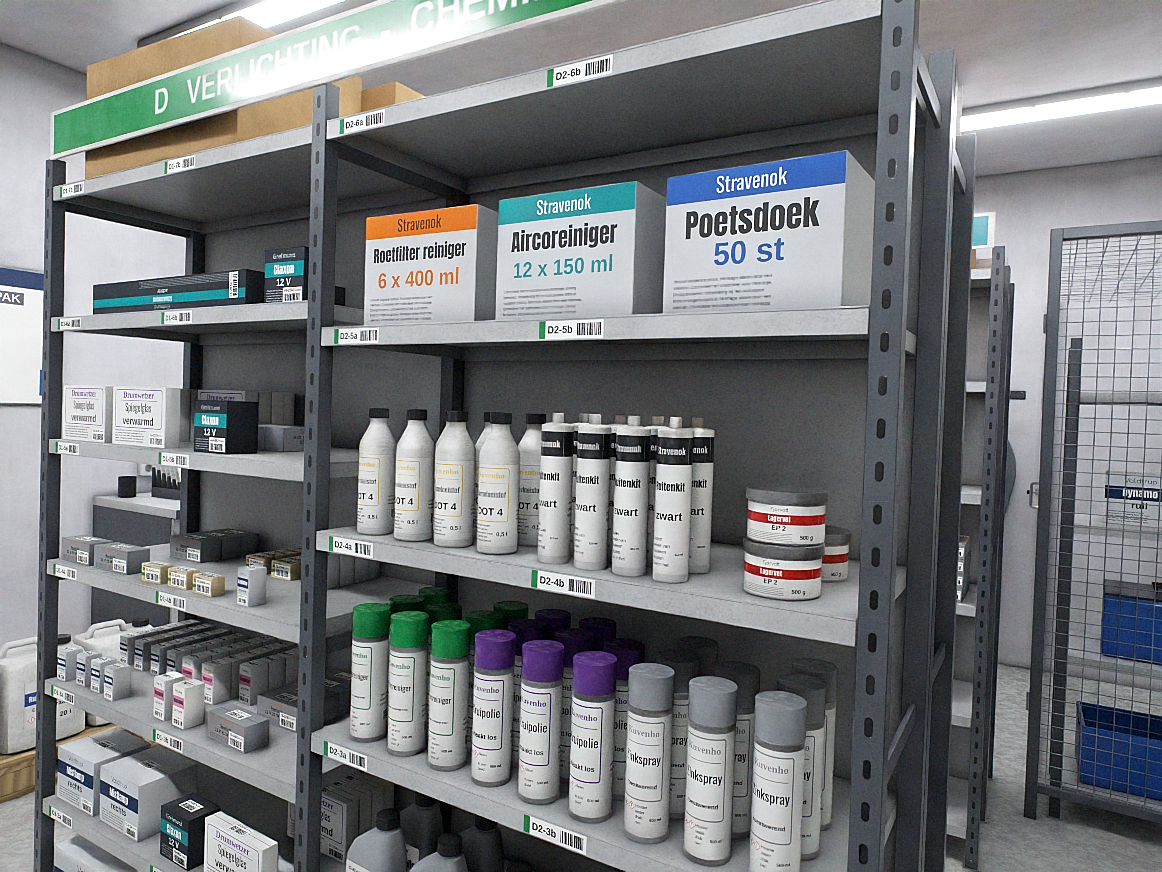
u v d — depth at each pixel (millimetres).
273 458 1526
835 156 969
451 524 1278
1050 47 3129
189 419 1997
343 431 1946
